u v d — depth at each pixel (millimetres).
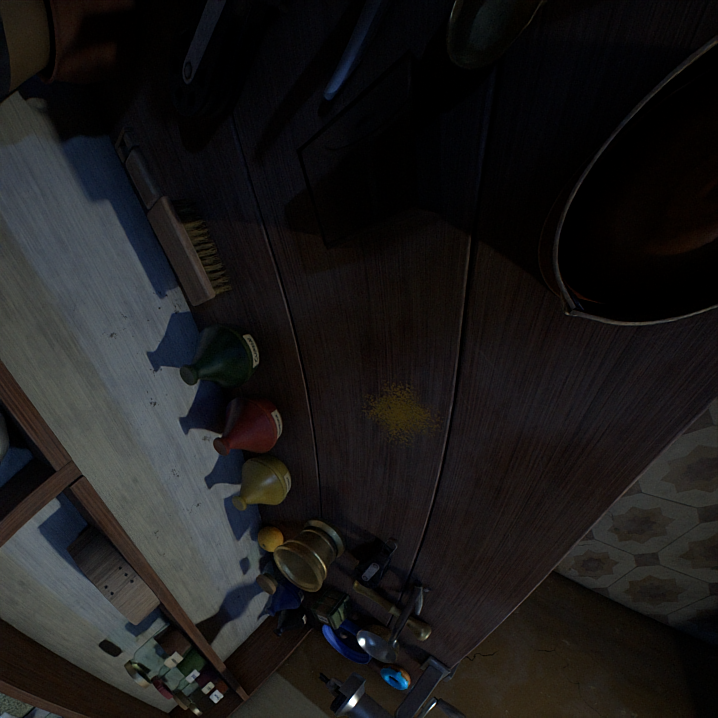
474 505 229
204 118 91
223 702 895
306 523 555
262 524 729
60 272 227
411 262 114
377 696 701
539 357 90
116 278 266
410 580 412
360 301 176
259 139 92
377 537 424
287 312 249
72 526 443
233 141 101
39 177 137
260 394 405
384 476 331
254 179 125
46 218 173
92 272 246
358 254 138
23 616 464
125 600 367
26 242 182
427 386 192
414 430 243
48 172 137
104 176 163
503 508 195
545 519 154
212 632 842
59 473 246
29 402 195
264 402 380
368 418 287
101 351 323
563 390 88
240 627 931
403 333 170
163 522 545
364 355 225
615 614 346
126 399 384
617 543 312
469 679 568
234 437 403
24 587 441
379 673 722
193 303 277
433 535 315
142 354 356
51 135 110
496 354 115
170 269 289
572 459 107
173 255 222
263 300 255
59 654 551
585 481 104
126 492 469
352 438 332
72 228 195
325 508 491
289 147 89
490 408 149
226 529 658
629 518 267
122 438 415
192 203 177
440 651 433
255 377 383
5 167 116
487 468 189
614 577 344
